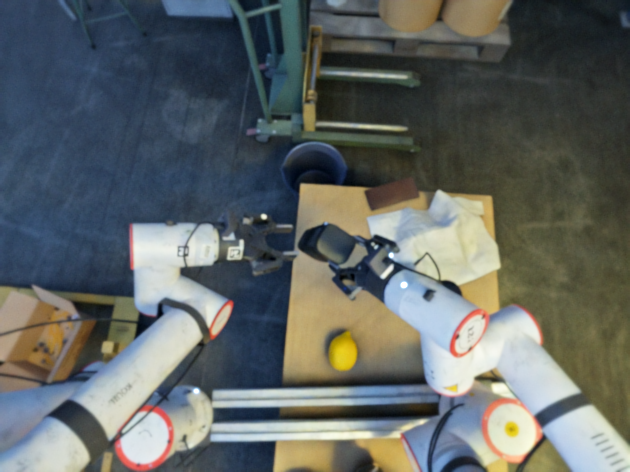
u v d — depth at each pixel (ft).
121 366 1.609
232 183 6.467
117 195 6.431
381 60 7.181
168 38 7.406
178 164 6.587
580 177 6.427
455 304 1.631
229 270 6.028
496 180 6.427
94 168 6.588
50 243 6.195
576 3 7.569
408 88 6.988
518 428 2.248
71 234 6.237
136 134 6.775
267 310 5.838
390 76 6.518
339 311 3.301
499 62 7.144
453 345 1.582
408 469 2.936
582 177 6.427
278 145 6.670
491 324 1.883
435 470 2.096
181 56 7.270
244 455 5.254
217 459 5.242
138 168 6.575
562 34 7.334
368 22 6.861
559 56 7.177
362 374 3.148
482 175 6.457
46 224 6.294
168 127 6.808
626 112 6.800
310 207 3.586
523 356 1.744
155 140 6.733
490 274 3.379
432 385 1.947
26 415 1.653
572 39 7.296
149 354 1.710
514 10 7.520
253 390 2.999
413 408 3.066
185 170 6.551
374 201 3.571
